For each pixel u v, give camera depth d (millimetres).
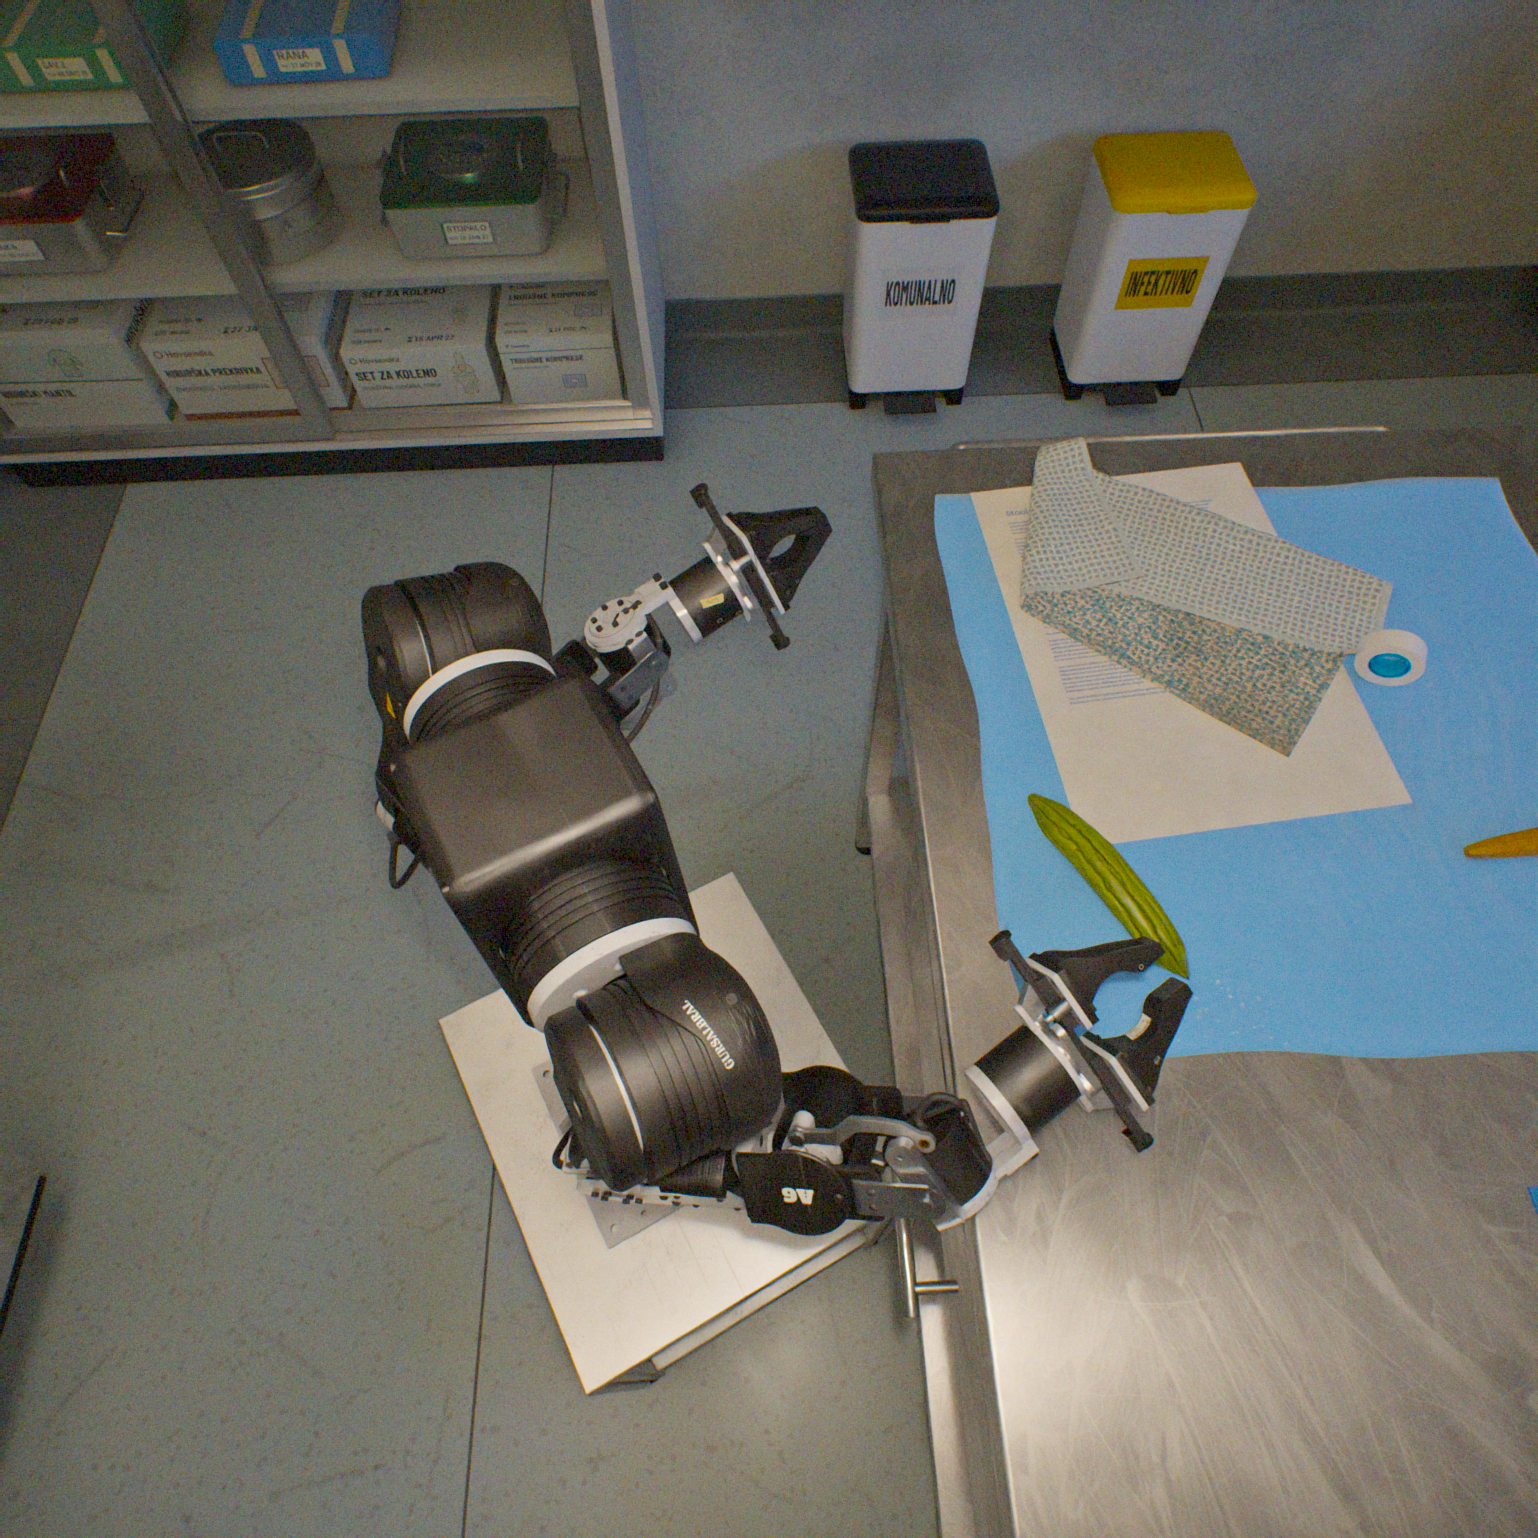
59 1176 1631
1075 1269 738
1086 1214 756
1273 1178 766
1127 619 1020
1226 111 2200
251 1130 1662
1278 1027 821
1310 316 2620
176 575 2241
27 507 2346
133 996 1775
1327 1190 762
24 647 2149
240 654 2133
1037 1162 774
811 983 1772
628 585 2212
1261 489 1108
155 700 2079
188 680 2103
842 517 2301
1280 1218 753
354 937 1824
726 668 2101
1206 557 1054
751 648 2125
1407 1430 687
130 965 1803
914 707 976
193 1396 1481
